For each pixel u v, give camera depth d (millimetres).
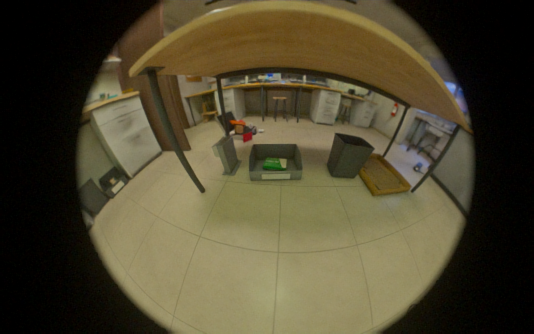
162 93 607
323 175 748
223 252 336
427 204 371
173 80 1236
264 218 488
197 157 937
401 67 132
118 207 310
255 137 1315
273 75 1909
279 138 1290
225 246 359
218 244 361
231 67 450
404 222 348
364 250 309
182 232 367
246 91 2435
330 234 405
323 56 285
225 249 348
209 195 581
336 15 75
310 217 489
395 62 129
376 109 2075
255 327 110
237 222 461
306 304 180
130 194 446
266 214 507
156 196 504
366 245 325
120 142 425
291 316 147
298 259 329
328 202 557
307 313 151
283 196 602
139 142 656
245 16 95
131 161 571
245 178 718
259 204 555
